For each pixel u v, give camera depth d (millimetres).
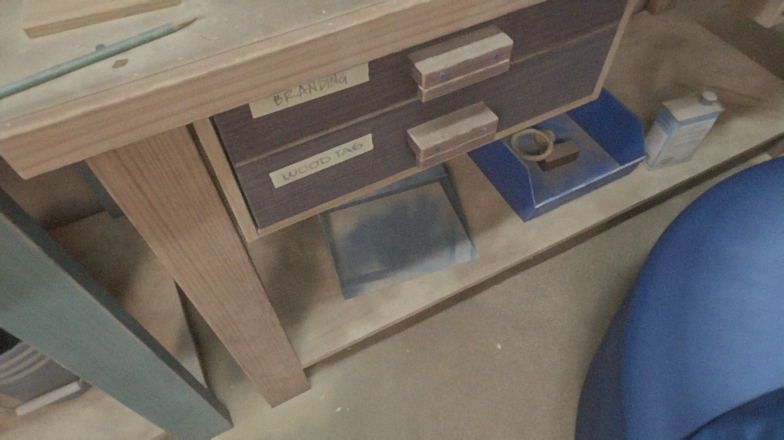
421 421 1055
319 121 508
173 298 1078
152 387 784
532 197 1083
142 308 1066
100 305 594
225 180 514
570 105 708
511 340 1149
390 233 1152
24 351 796
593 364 999
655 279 785
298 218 614
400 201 1204
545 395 1077
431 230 1154
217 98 406
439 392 1087
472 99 593
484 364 1119
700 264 794
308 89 472
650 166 1232
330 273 1101
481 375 1105
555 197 1103
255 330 801
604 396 813
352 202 1186
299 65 419
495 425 1046
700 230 830
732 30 1765
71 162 389
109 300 628
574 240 1295
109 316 615
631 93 1397
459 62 488
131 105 377
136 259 1136
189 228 567
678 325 738
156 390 797
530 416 1054
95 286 600
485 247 1128
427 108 569
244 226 579
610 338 886
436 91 503
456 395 1083
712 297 760
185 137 476
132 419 938
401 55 494
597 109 1241
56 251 530
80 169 1064
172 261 594
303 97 476
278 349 887
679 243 818
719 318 741
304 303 1062
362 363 1128
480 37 507
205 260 620
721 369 697
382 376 1111
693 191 1373
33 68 391
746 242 813
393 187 1142
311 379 1111
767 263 789
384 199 1208
